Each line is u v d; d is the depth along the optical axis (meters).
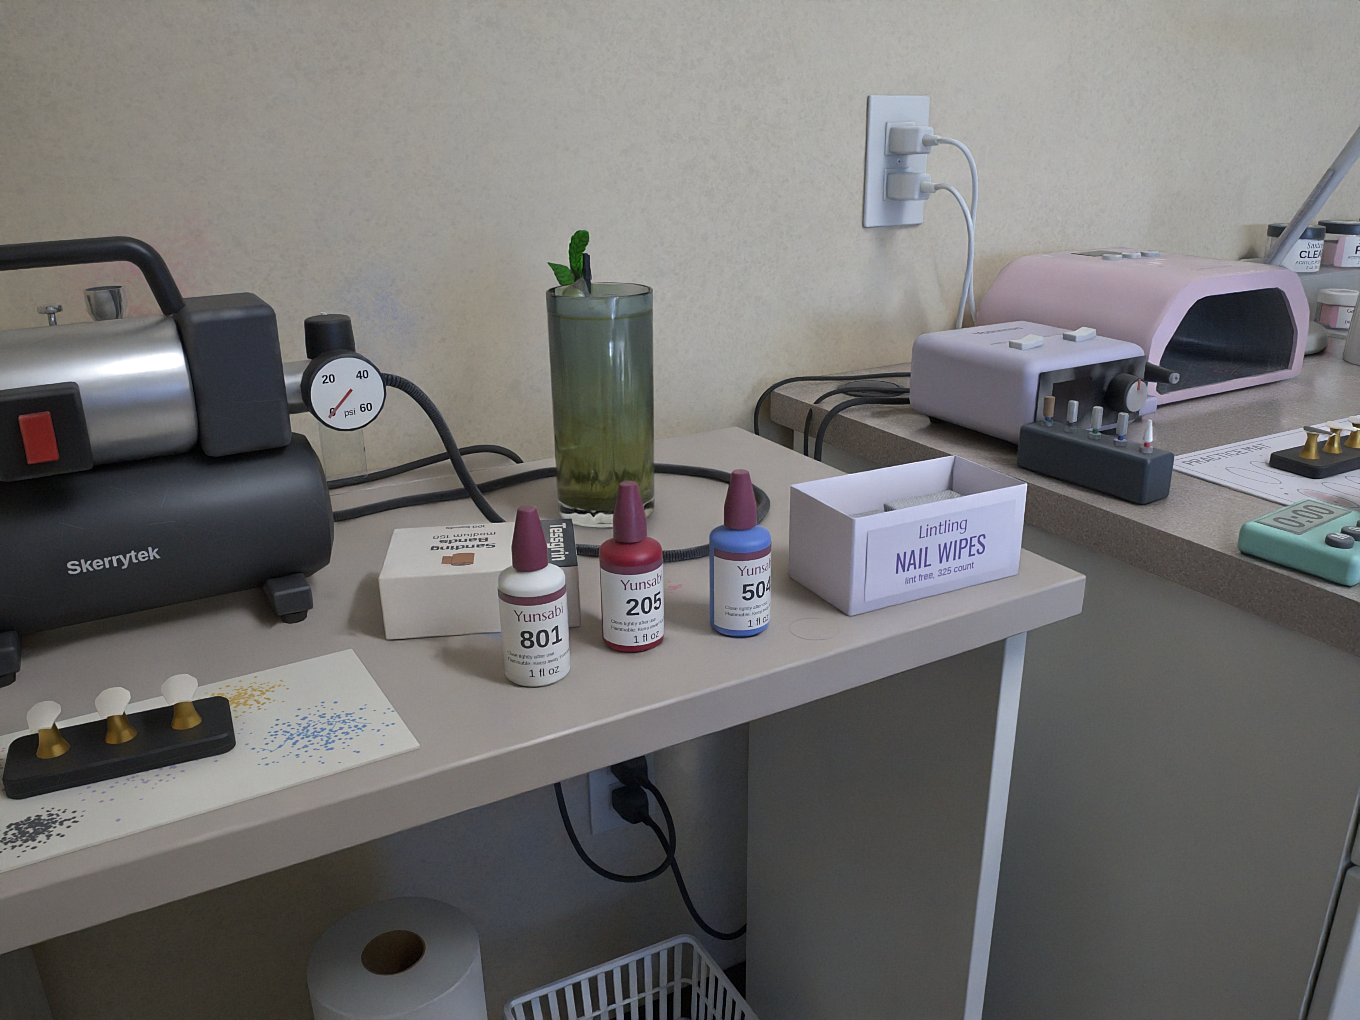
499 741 0.456
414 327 0.805
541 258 0.838
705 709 0.498
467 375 0.836
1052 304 0.937
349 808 0.422
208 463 0.548
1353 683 0.553
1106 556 0.684
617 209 0.857
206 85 0.689
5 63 0.632
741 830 1.131
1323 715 0.571
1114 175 1.121
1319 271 1.225
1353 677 0.552
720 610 0.541
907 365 1.039
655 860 1.083
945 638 0.566
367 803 0.425
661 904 1.106
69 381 0.494
